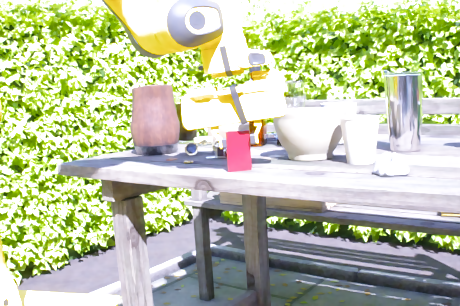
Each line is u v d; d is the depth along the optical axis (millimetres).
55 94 2612
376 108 2013
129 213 1245
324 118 1039
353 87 2694
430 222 1579
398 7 2546
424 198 732
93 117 2735
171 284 2400
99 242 2801
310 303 2088
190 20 862
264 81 966
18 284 2405
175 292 2298
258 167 1051
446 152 1081
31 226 2462
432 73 2425
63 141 2659
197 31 871
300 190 862
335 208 1855
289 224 3140
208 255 2173
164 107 1323
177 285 2382
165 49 918
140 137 1325
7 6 2305
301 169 991
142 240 1281
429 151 1111
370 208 1820
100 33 2821
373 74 2612
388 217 1698
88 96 2752
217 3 904
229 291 2277
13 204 2361
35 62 2423
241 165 1018
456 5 2265
